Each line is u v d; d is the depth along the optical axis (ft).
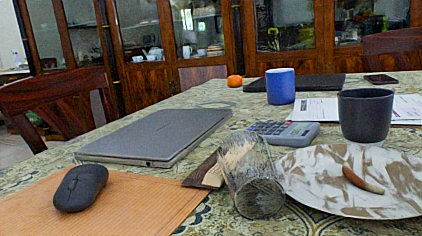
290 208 1.208
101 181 1.475
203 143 2.048
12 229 1.267
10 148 11.175
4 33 13.722
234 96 3.419
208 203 1.313
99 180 1.460
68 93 3.650
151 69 8.742
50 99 3.380
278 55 7.057
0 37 13.923
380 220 1.076
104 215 1.290
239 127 2.298
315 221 1.111
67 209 1.308
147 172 1.696
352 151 1.528
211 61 7.842
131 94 9.343
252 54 7.320
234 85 3.849
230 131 2.230
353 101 1.546
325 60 6.642
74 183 1.368
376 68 4.219
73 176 1.428
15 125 2.848
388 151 1.460
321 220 1.113
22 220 1.327
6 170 1.931
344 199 1.187
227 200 1.319
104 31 8.958
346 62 6.497
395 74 3.557
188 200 1.331
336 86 3.066
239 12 7.135
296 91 3.259
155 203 1.338
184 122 2.354
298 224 1.106
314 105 2.535
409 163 1.336
